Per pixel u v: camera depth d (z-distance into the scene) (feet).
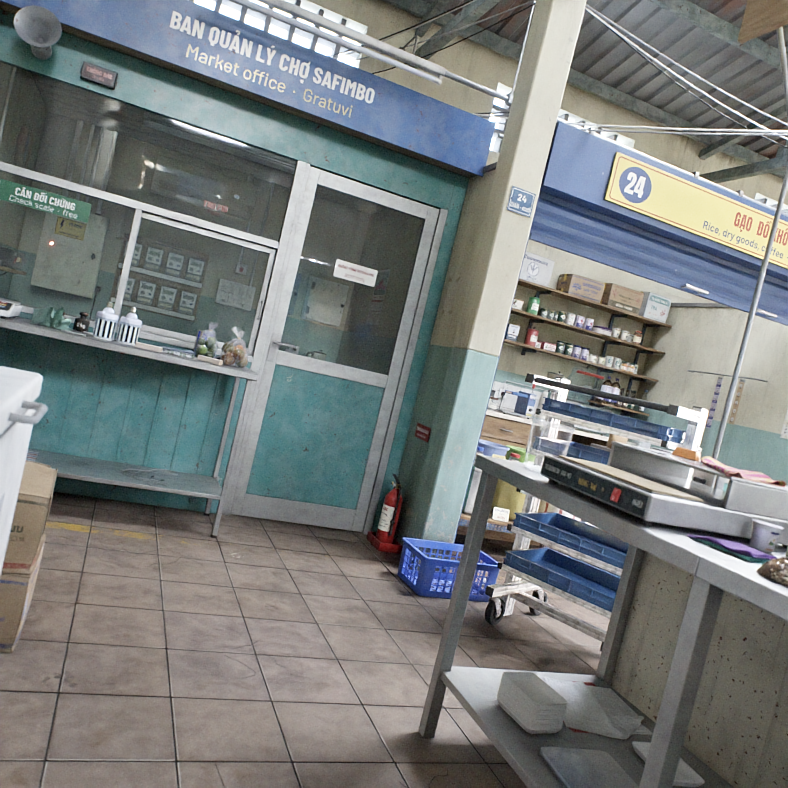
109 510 11.795
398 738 6.833
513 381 22.336
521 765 5.530
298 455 13.600
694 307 22.450
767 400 19.237
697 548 4.454
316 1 18.758
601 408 21.511
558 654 10.106
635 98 22.059
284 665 7.773
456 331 12.793
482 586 12.554
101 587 8.665
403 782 6.133
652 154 23.108
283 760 6.037
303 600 9.839
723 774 6.233
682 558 4.332
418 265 13.937
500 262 12.238
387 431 14.121
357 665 8.206
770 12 6.228
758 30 6.316
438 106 12.993
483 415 12.499
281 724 6.587
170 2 11.208
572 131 12.376
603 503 5.530
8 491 4.886
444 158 13.162
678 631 7.009
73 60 11.377
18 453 4.978
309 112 12.186
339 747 6.437
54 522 10.571
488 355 12.393
